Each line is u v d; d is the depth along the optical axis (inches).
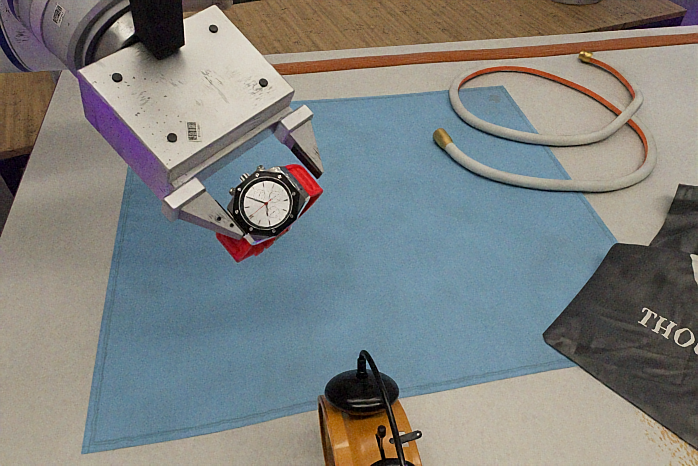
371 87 33.20
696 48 37.89
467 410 18.54
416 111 31.40
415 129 30.12
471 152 28.75
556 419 18.39
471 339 20.52
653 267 21.53
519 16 50.38
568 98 32.85
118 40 13.66
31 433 17.62
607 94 33.29
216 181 26.61
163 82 13.73
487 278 22.66
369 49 36.64
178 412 18.21
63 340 20.10
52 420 17.94
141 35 13.51
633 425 18.31
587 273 22.99
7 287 21.77
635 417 18.51
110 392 18.66
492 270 22.98
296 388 18.93
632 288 21.64
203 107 13.87
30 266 22.56
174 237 23.88
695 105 32.64
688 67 35.94
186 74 14.05
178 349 19.91
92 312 21.01
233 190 14.32
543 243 24.14
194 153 13.33
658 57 36.82
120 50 13.64
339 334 20.54
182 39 13.94
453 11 50.81
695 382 19.05
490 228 24.76
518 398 18.90
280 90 14.88
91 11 13.26
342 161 27.96
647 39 38.19
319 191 15.00
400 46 37.05
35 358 19.55
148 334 20.34
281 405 18.47
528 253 23.71
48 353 19.70
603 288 21.86
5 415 18.02
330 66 34.55
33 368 19.26
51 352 19.74
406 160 28.14
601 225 25.04
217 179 26.72
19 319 20.71
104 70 13.30
